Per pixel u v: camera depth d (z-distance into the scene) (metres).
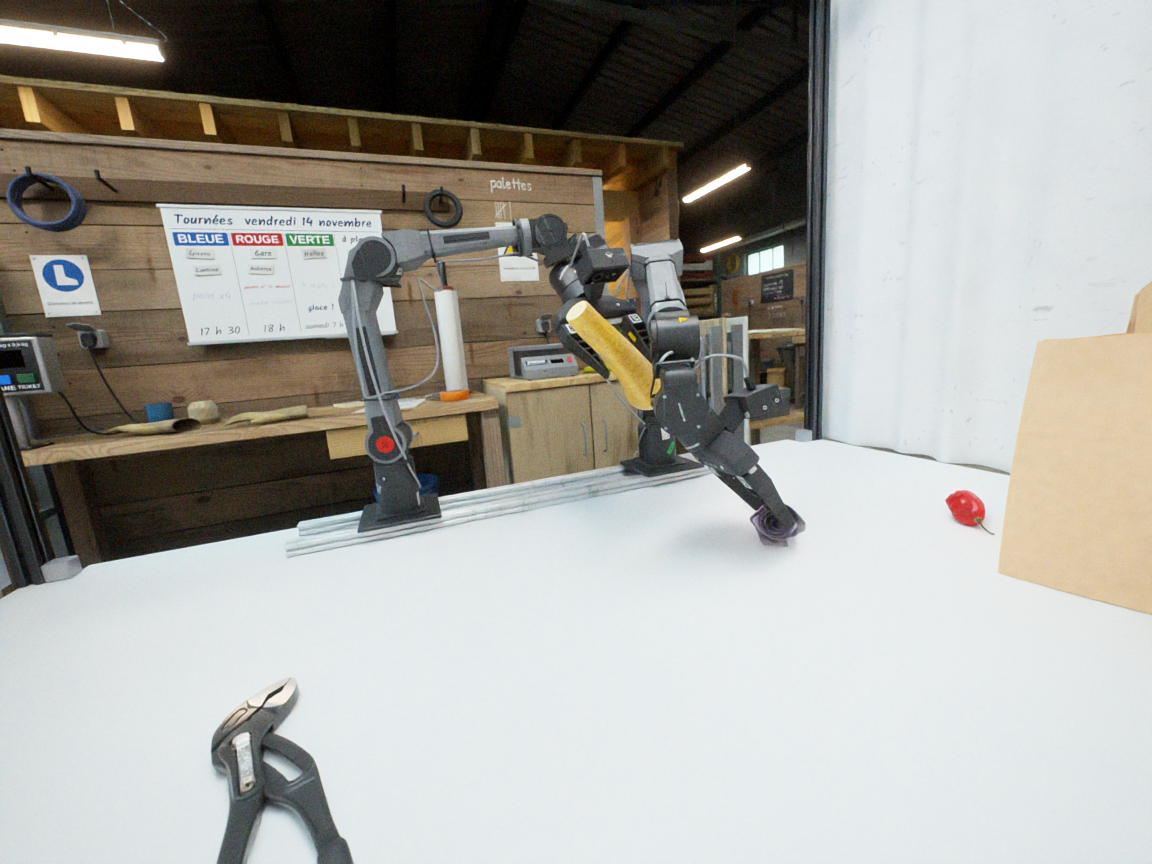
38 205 1.637
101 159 1.681
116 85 6.093
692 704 0.349
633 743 0.319
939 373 0.889
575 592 0.521
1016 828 0.248
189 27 5.500
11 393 1.338
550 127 9.594
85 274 1.704
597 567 0.575
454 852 0.258
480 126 3.801
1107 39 0.628
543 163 4.637
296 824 0.281
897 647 0.393
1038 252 0.722
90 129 3.372
